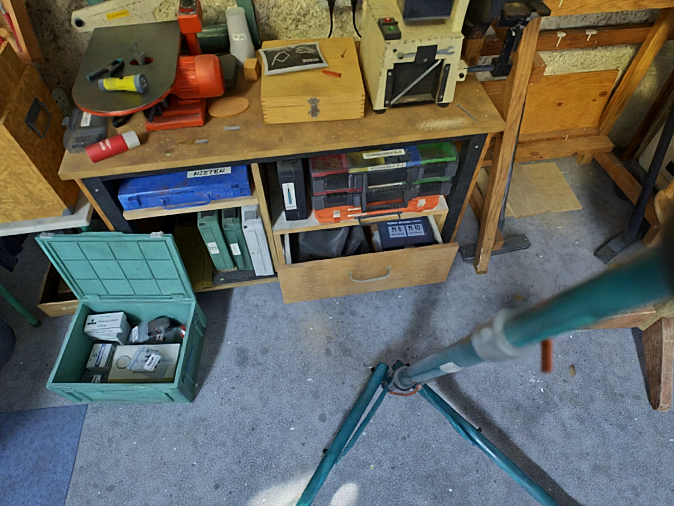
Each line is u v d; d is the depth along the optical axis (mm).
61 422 1354
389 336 1526
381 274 1387
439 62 1035
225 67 1187
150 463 1286
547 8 935
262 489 1244
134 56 992
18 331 1545
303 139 1065
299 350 1497
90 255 1278
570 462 1280
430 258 1355
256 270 1468
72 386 1255
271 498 1231
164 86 950
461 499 1226
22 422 1354
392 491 1239
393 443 1316
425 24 1014
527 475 1194
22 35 1019
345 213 1327
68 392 1316
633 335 1520
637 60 1623
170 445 1316
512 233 1797
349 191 1279
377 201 1318
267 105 1038
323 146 1059
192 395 1384
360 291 1457
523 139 1826
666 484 1241
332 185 1228
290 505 1220
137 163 1018
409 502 1222
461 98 1161
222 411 1376
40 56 1088
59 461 1286
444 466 1277
